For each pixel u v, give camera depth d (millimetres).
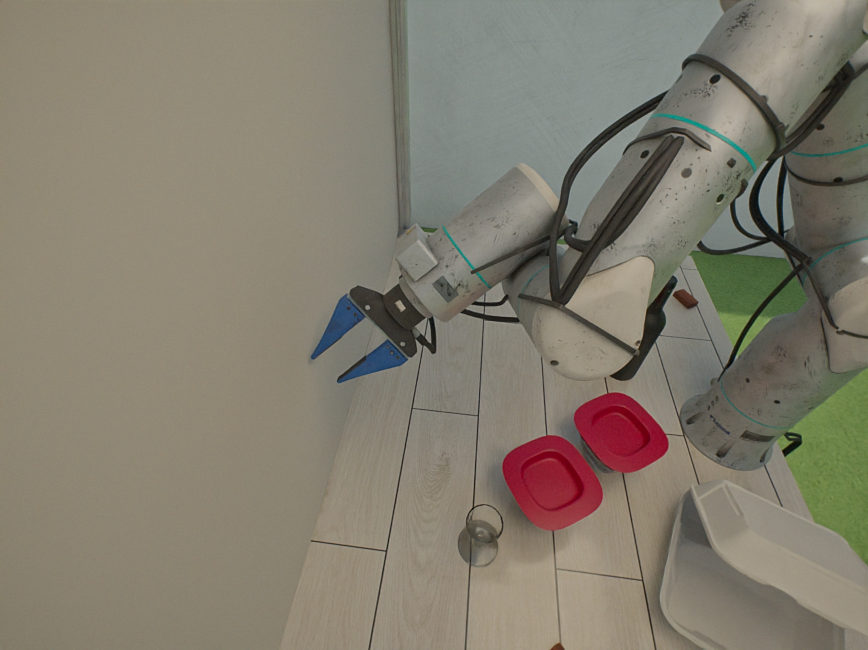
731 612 620
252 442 441
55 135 204
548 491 660
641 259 380
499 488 736
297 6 442
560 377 899
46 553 222
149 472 293
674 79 1799
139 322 270
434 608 616
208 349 347
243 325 399
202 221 322
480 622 606
